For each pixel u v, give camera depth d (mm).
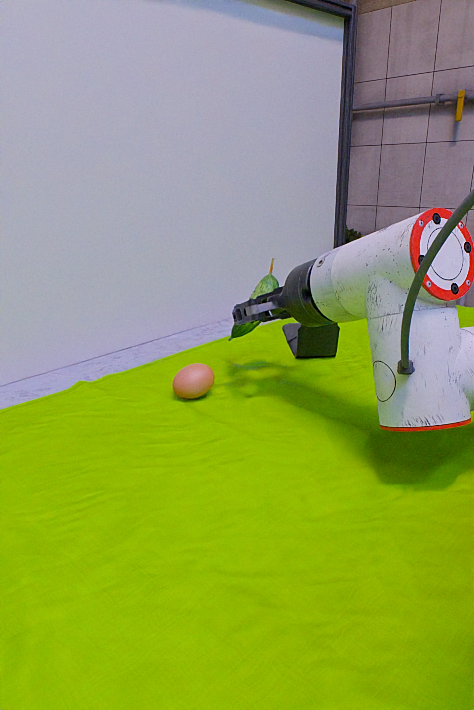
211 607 343
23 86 636
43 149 672
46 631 320
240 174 928
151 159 790
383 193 2223
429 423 429
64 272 735
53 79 659
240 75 873
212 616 336
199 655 310
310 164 1059
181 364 768
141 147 773
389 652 309
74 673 293
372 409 612
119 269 798
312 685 289
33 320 719
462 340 448
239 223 957
